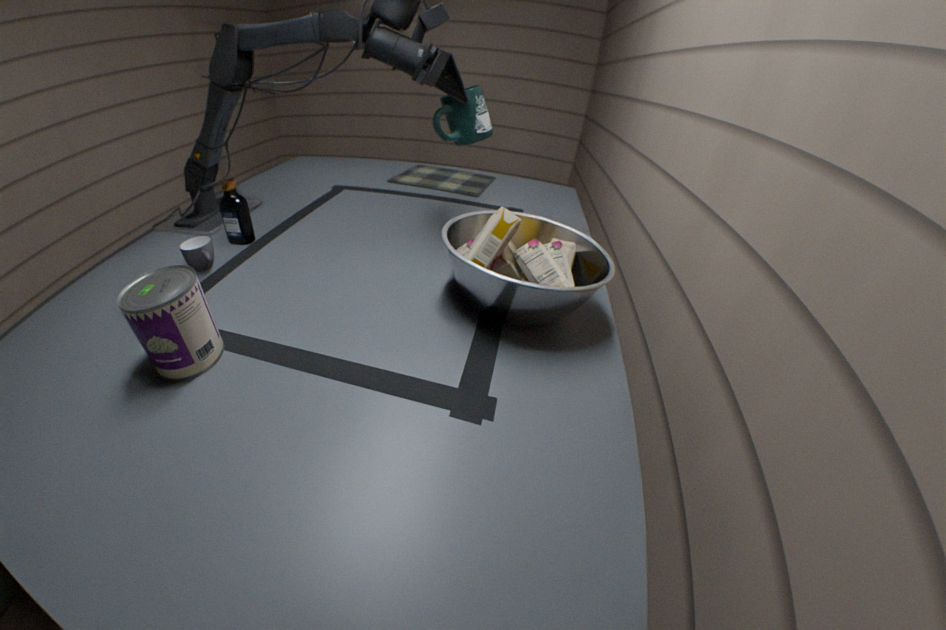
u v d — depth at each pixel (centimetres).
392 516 31.6
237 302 55.6
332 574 27.9
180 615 24.7
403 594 26.8
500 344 48.2
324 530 30.6
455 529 30.7
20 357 47.3
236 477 34.1
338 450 36.6
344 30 47.3
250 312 53.6
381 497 33.0
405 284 58.7
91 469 33.8
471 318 52.3
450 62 49.4
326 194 92.8
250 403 40.9
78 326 52.7
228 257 67.1
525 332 50.2
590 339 49.3
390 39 48.0
